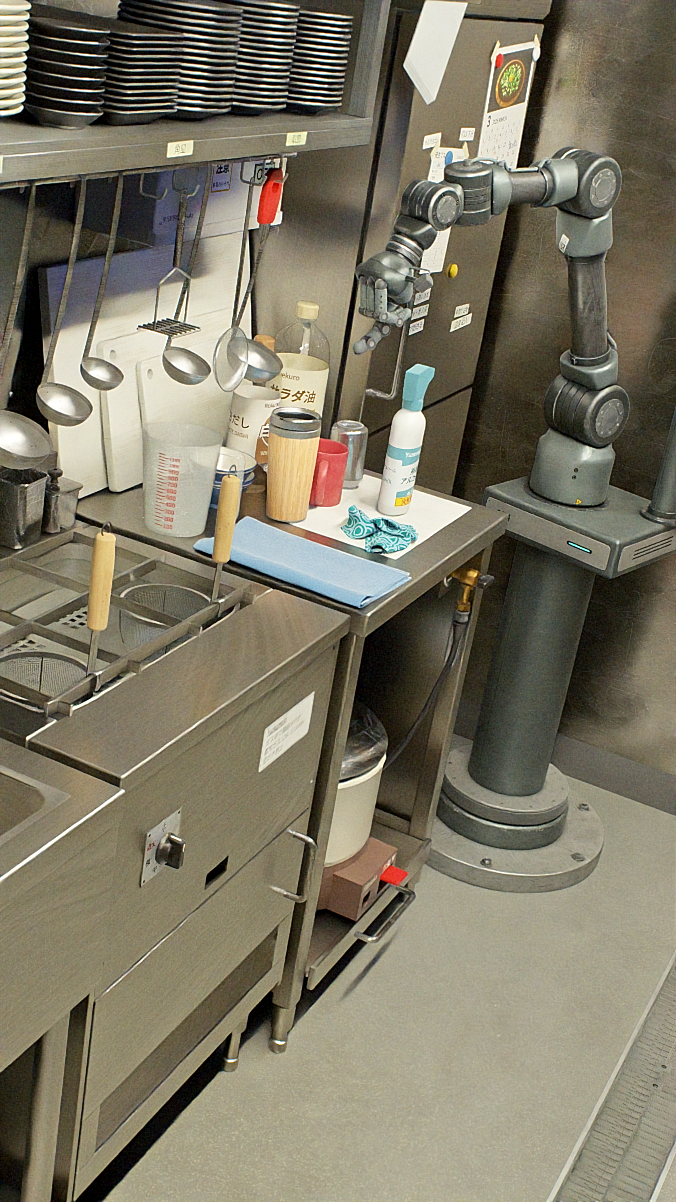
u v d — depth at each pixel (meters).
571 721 3.598
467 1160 2.435
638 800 3.583
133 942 1.913
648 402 3.279
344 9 2.630
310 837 2.316
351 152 2.704
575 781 3.629
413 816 2.980
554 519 2.905
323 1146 2.413
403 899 3.056
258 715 2.049
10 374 2.331
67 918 1.669
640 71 3.077
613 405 2.904
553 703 3.162
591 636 3.508
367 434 2.685
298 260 2.815
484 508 2.740
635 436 3.315
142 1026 2.020
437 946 2.944
